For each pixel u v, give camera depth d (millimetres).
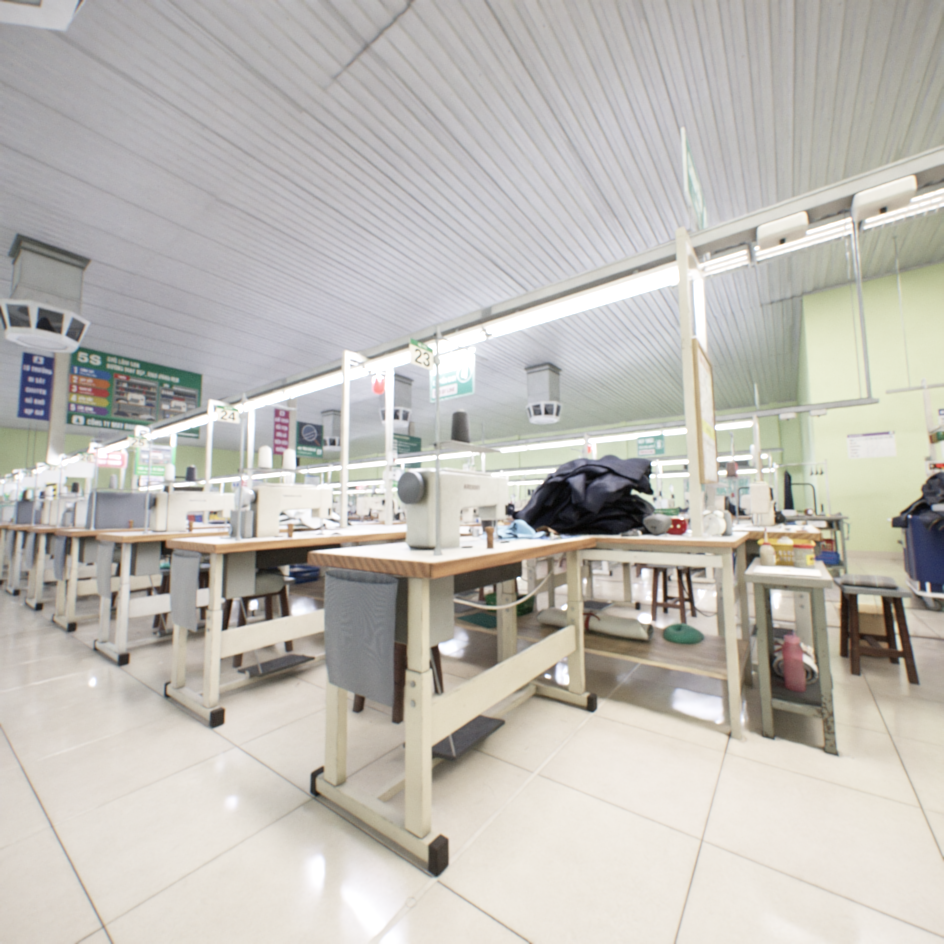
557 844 1122
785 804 1263
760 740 1610
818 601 1563
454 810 1253
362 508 4636
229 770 1459
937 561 3457
